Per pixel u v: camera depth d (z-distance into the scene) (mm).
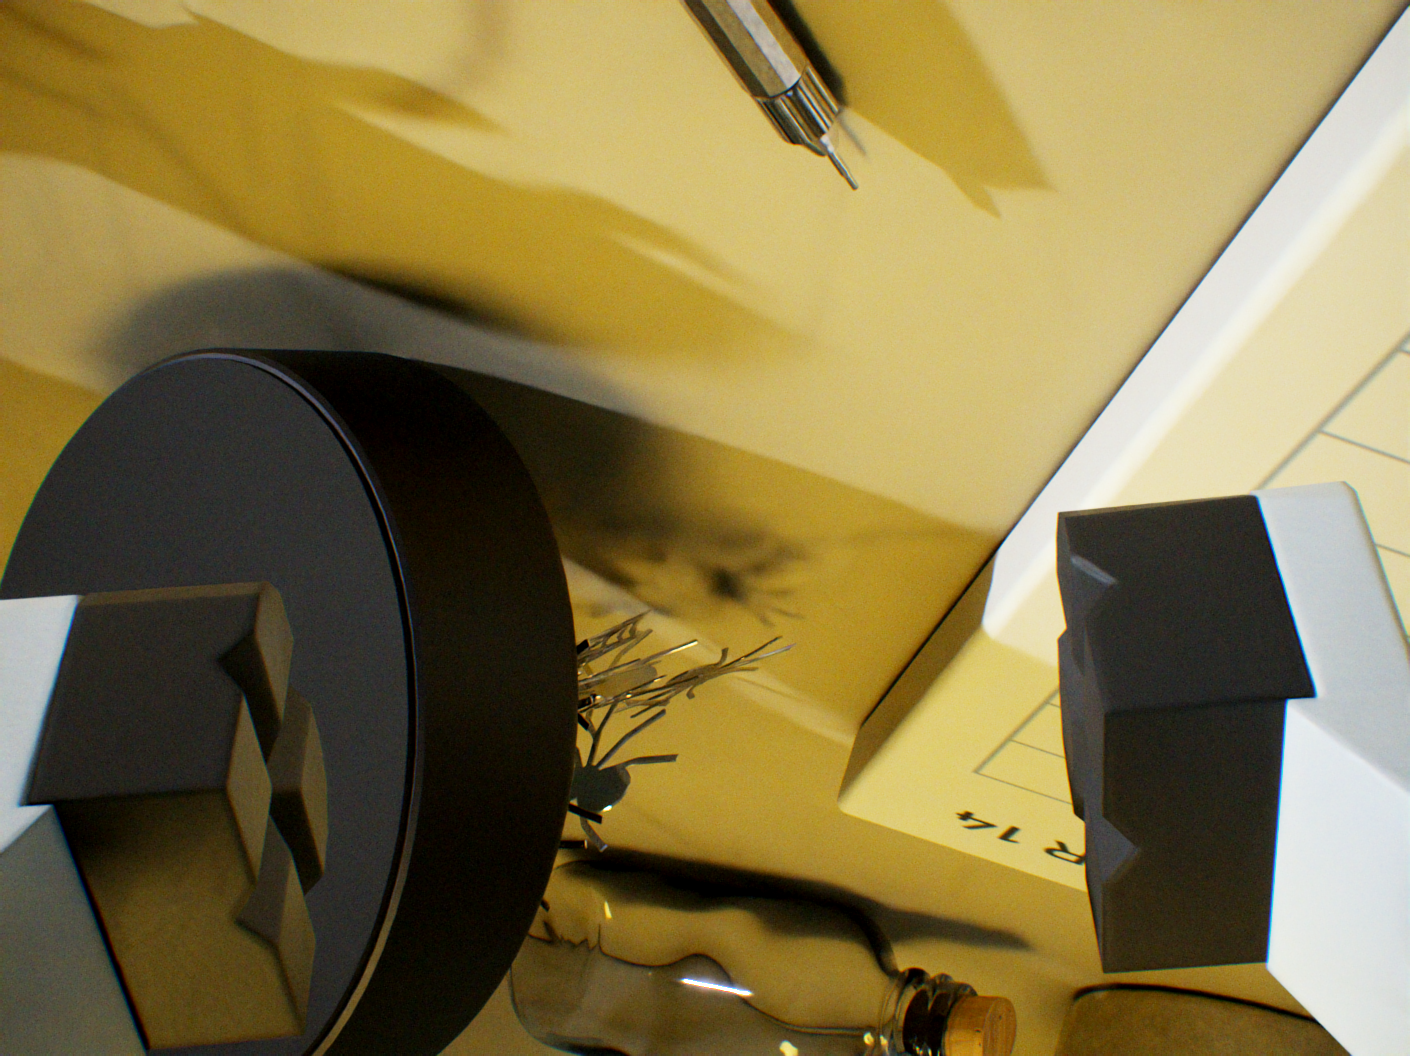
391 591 270
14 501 417
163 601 126
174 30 247
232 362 289
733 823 469
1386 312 199
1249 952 124
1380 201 184
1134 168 218
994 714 320
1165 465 238
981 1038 471
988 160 224
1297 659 115
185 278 305
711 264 260
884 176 233
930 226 239
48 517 316
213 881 119
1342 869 114
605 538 346
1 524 433
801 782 430
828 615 348
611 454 317
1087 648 118
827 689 378
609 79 231
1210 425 227
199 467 294
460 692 273
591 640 328
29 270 318
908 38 210
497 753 277
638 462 317
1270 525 122
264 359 286
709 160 240
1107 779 116
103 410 307
